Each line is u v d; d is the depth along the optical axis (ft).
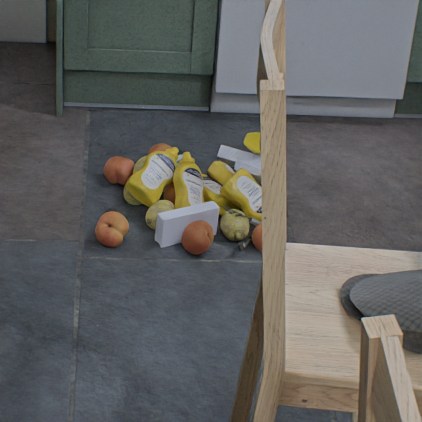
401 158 11.787
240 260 9.976
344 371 6.317
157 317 9.175
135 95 12.295
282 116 5.534
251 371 7.805
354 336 6.596
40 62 13.214
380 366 3.838
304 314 6.747
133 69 11.916
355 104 12.459
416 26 11.873
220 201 10.433
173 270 9.760
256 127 12.172
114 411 8.184
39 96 12.454
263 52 5.848
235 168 10.653
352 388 6.291
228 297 9.476
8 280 9.472
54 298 9.301
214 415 8.220
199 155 11.553
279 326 6.129
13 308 9.148
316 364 6.353
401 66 11.968
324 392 6.358
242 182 10.395
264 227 5.839
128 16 11.656
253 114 12.433
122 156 11.427
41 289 9.395
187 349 8.849
